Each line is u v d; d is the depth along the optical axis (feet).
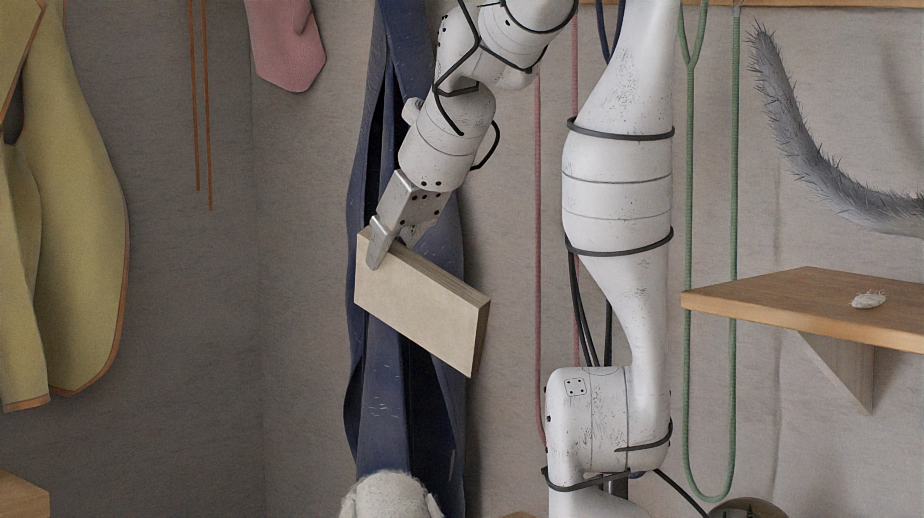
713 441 6.173
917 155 5.344
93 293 7.383
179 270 8.093
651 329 4.557
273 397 8.431
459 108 5.379
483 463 7.216
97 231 7.363
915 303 5.067
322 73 7.763
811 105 5.640
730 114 5.915
